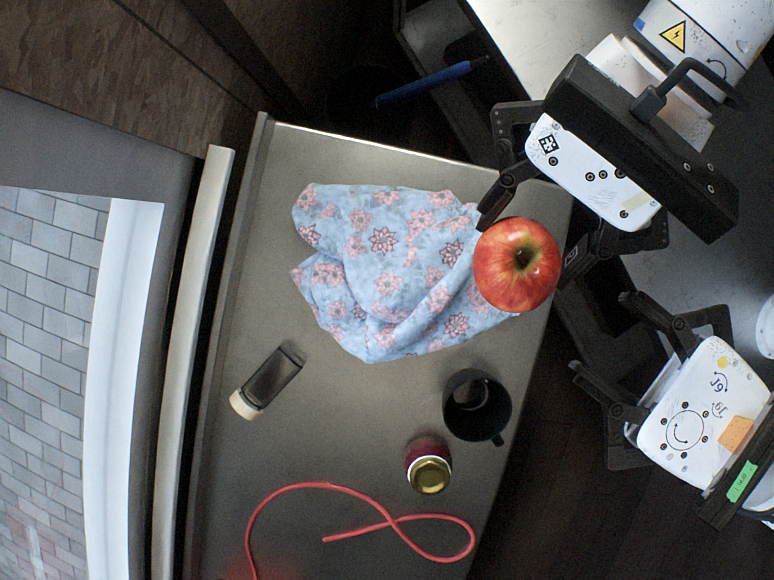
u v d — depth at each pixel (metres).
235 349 0.732
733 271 0.794
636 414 0.340
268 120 0.703
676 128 0.298
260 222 0.738
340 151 0.742
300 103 1.072
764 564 1.581
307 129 0.743
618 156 0.262
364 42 1.657
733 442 0.297
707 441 0.317
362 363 0.732
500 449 0.727
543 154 0.340
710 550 1.590
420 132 1.647
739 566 1.583
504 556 1.597
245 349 0.732
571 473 1.609
